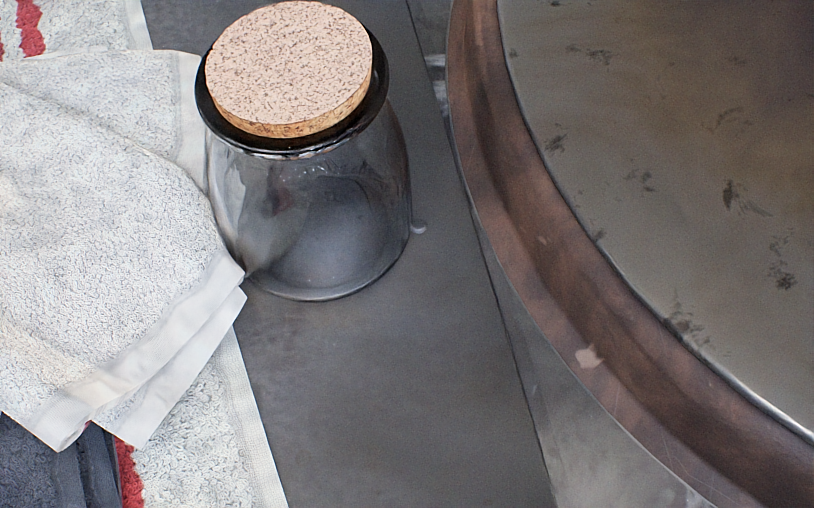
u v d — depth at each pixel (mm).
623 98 410
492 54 440
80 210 393
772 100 401
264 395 400
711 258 374
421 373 402
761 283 367
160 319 381
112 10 498
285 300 420
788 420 345
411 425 391
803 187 382
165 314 383
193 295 389
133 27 492
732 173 388
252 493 376
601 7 434
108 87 448
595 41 426
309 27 365
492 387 397
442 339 408
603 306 386
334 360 406
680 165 393
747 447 357
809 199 379
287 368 405
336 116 350
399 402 396
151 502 375
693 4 428
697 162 392
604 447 388
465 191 447
